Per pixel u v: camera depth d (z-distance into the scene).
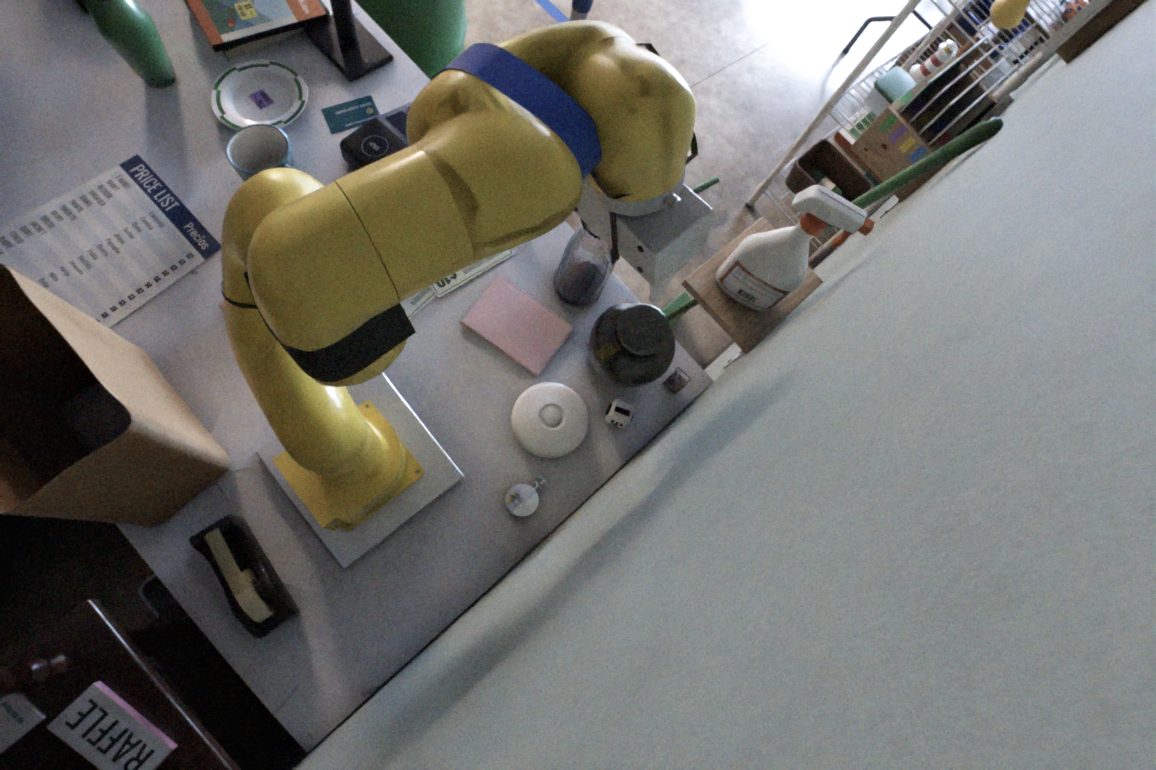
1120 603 0.061
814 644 0.103
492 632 0.430
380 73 0.980
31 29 0.850
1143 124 0.221
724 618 0.144
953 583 0.087
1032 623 0.068
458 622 0.738
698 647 0.141
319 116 0.932
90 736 0.569
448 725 0.266
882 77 1.660
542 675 0.224
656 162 0.392
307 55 0.955
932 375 0.177
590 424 0.912
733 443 0.351
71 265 0.777
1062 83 0.657
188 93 0.886
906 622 0.088
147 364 0.740
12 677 0.516
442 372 0.877
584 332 0.948
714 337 2.054
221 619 0.719
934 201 0.662
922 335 0.224
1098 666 0.057
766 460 0.253
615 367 0.829
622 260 2.044
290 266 0.296
